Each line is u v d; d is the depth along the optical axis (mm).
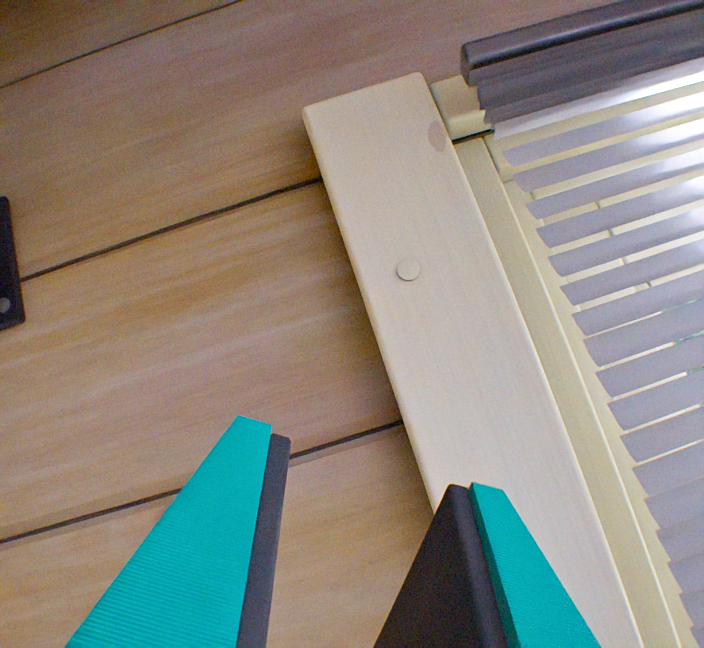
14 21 413
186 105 380
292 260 348
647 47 309
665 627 282
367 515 310
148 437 330
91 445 332
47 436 335
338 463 318
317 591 303
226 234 356
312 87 375
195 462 325
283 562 308
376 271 316
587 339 281
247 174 364
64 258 364
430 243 317
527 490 283
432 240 318
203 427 329
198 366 337
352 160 333
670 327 278
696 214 292
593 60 308
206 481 58
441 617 62
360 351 332
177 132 375
